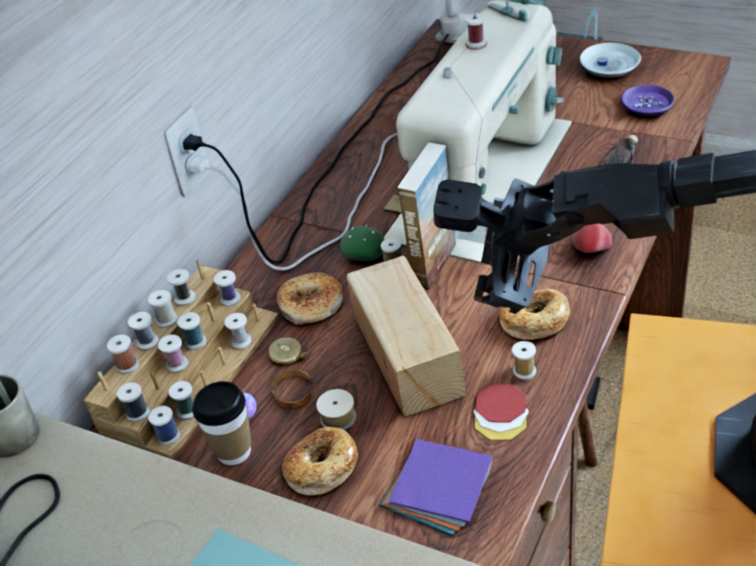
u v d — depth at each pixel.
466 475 1.258
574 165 1.724
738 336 1.344
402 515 1.241
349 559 1.017
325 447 1.298
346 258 1.608
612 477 1.201
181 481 1.111
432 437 1.325
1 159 1.177
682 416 1.257
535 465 1.275
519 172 1.722
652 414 1.264
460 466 1.269
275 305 1.544
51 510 1.096
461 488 1.244
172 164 1.472
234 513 1.072
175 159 1.467
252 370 1.449
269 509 1.071
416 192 1.406
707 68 1.901
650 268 2.298
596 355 1.401
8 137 1.180
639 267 1.526
